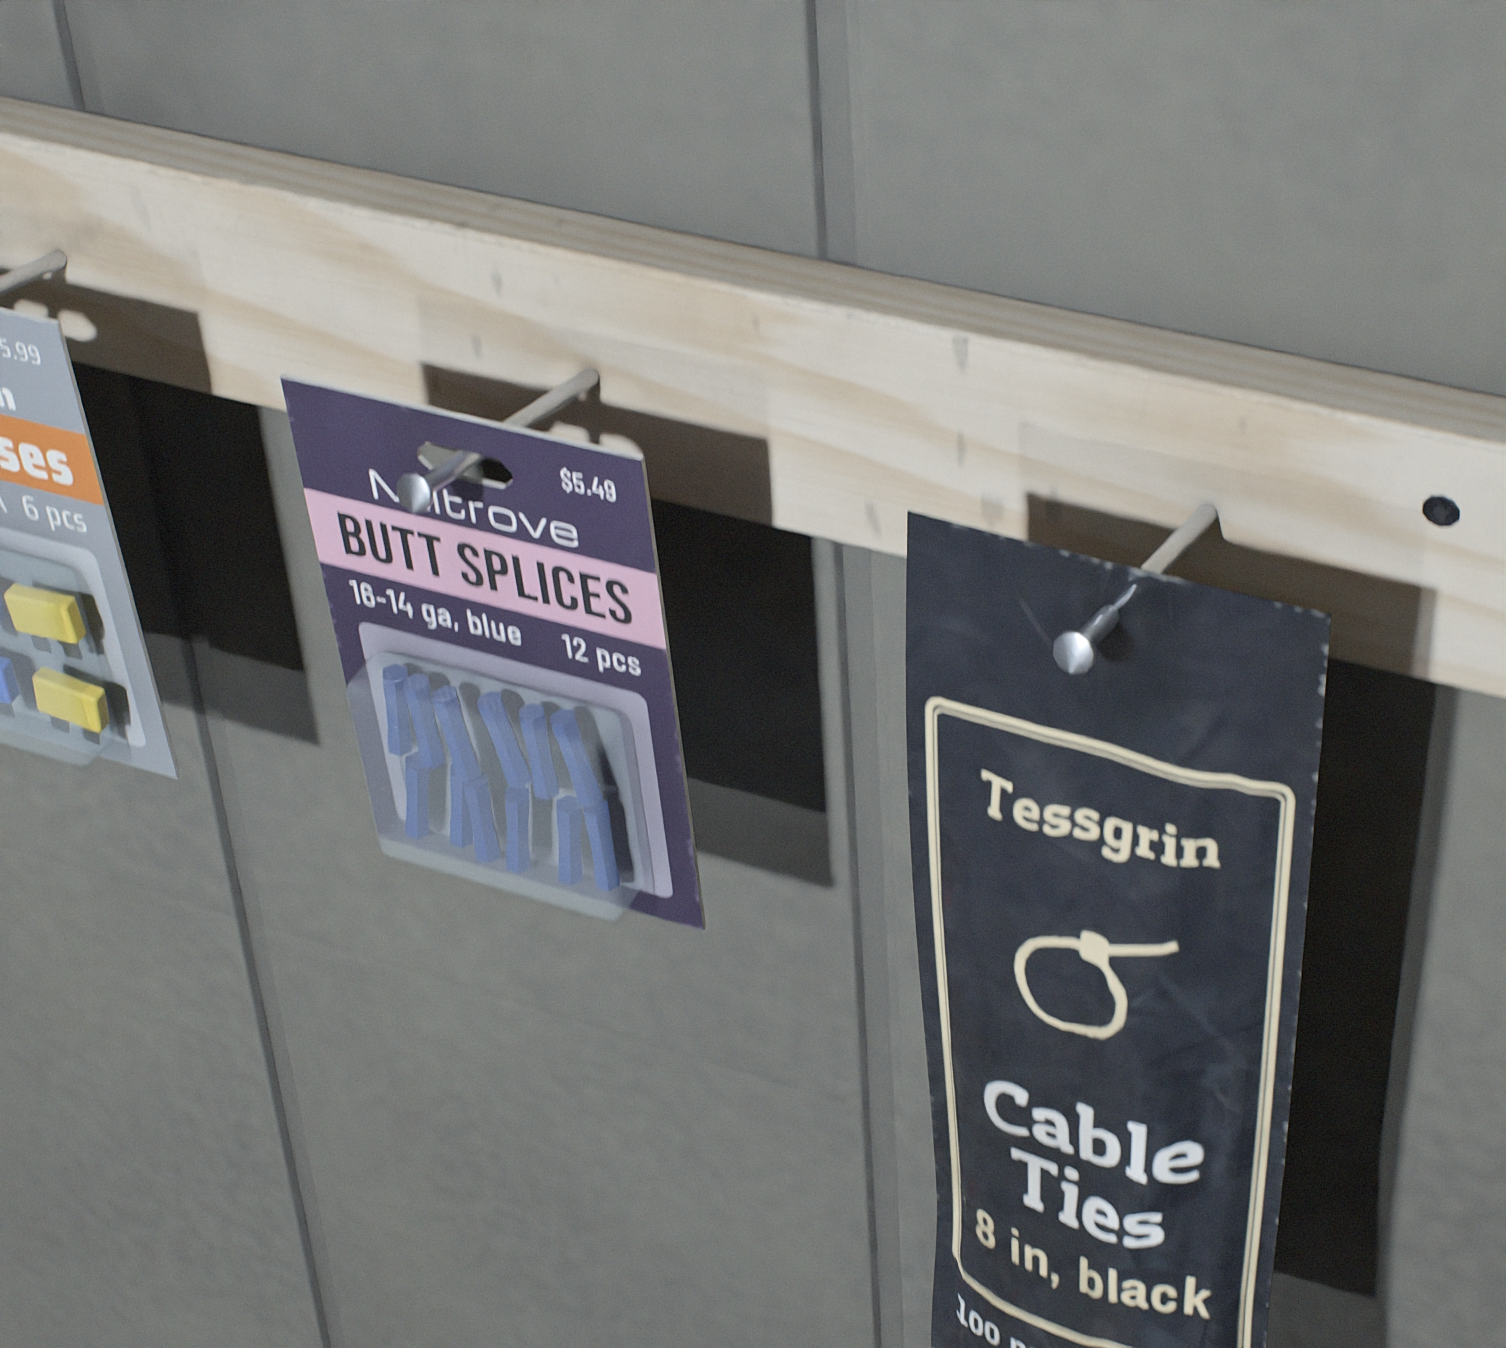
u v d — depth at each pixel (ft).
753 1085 3.031
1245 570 2.360
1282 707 2.169
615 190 2.500
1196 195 2.274
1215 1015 2.341
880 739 2.706
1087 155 2.295
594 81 2.450
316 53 2.555
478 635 2.496
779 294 2.411
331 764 3.037
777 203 2.439
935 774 2.334
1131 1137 2.423
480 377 2.586
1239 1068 2.368
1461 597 2.290
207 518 2.919
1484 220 2.186
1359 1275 2.817
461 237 2.512
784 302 2.409
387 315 2.593
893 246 2.413
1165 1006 2.338
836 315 2.393
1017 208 2.346
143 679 2.719
